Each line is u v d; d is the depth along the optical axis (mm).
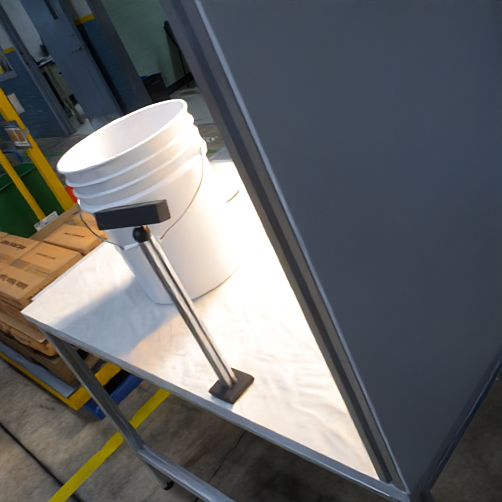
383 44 562
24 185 3485
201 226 1212
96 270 1620
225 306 1202
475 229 734
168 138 1122
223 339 1111
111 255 1663
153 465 1816
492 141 739
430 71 624
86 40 5887
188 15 428
